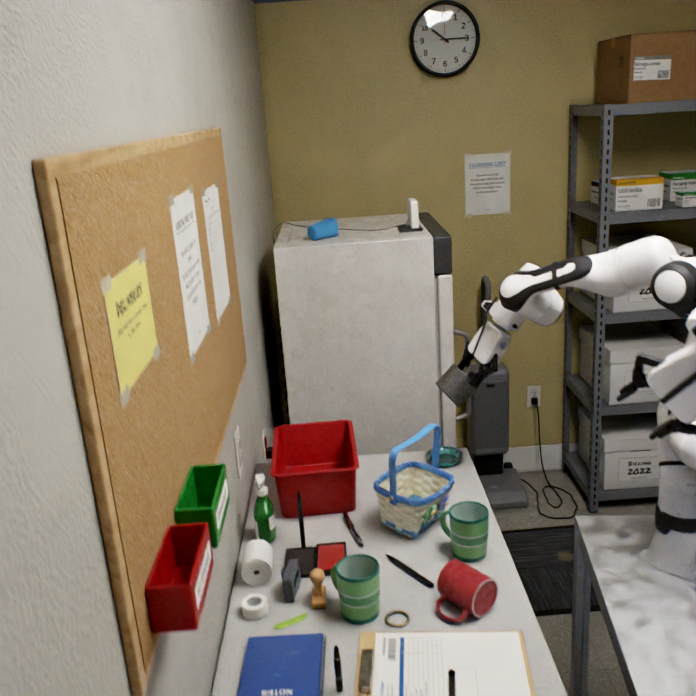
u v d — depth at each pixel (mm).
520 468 3950
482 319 3615
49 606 694
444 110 3406
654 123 3455
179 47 1505
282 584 1651
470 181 3504
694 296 1542
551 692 1304
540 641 1427
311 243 2519
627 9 3304
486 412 3625
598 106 3050
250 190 2597
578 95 3406
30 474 673
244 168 2466
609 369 3351
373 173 3479
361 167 3469
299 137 3419
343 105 3384
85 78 904
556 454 3933
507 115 3422
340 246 2479
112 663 855
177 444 1182
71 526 761
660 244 1645
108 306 878
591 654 2646
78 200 805
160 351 1115
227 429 1762
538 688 1315
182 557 1101
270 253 3189
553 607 2891
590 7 3296
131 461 931
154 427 1051
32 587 661
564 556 3201
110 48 1019
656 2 3299
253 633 1502
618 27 3325
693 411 1149
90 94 919
